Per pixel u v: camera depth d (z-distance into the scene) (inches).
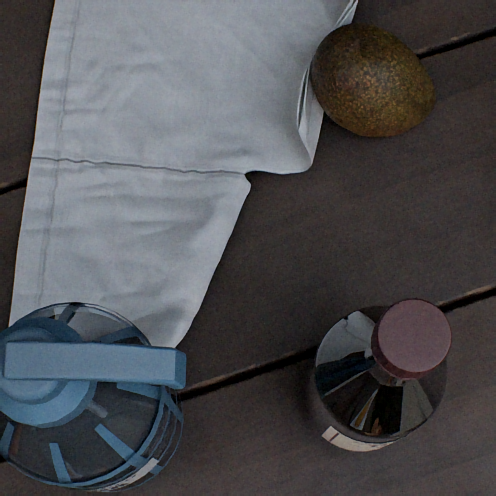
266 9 34.47
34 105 33.90
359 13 34.56
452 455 31.79
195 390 32.29
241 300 32.69
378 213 33.25
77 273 32.59
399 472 31.69
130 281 32.59
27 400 19.64
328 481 31.62
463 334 32.51
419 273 32.88
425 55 34.64
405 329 20.38
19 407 20.37
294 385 32.18
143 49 34.17
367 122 31.53
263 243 33.04
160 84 33.92
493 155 33.64
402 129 32.45
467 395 32.14
